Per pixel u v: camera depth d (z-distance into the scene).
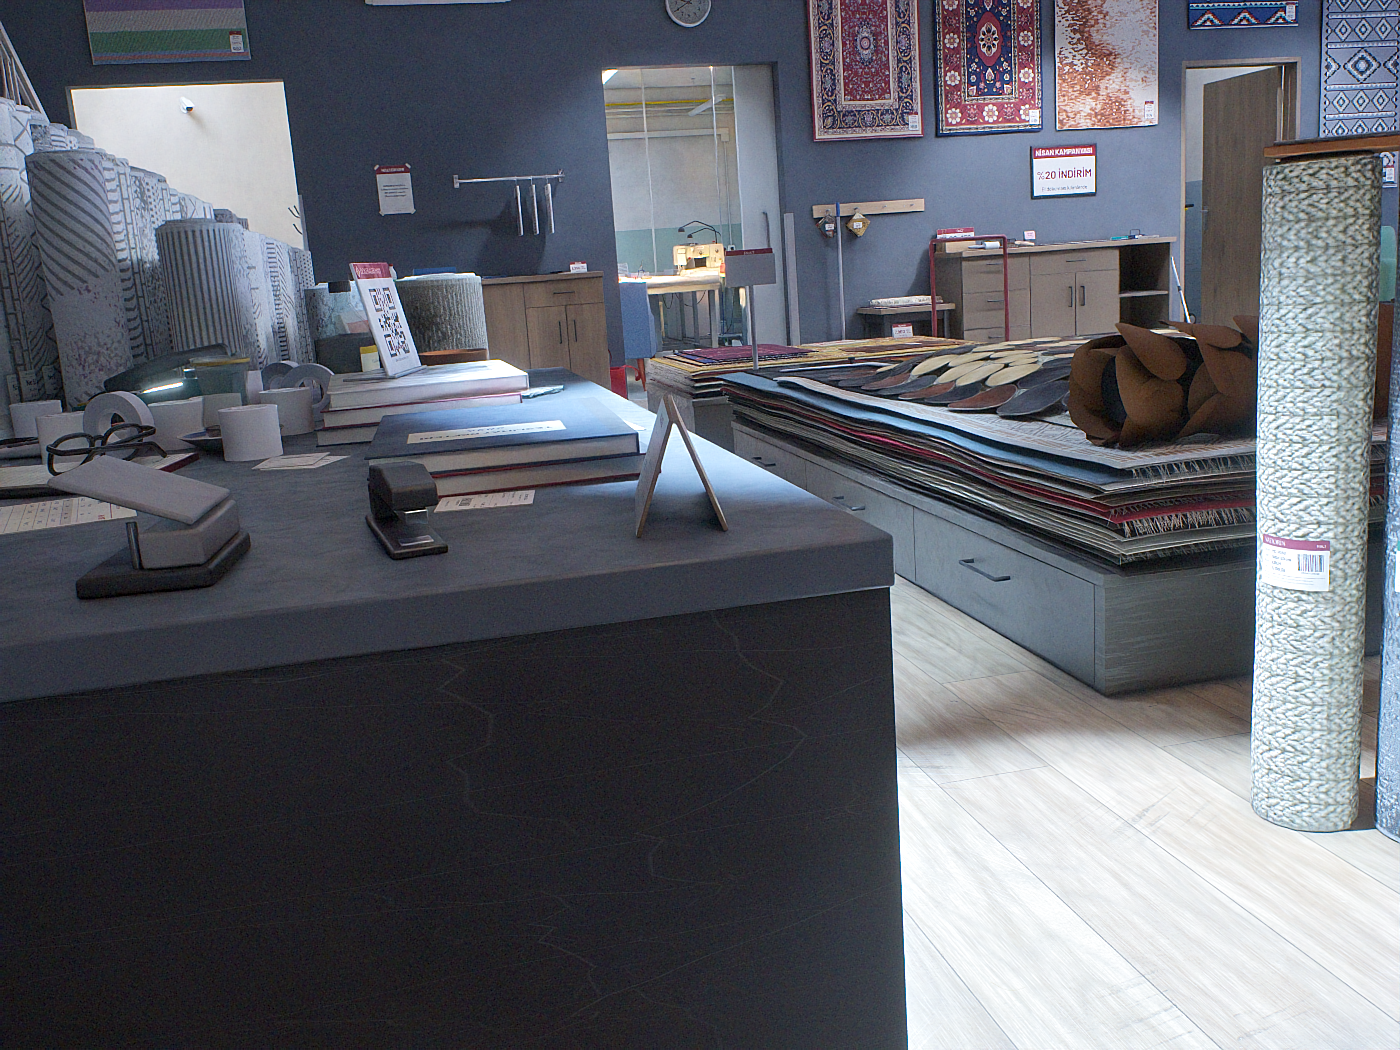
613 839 0.738
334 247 8.074
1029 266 8.630
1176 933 1.677
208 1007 0.701
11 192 2.657
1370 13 9.435
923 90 8.774
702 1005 0.772
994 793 2.141
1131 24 9.010
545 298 7.870
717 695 0.737
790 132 8.614
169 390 1.594
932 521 3.305
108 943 0.682
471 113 8.119
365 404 1.332
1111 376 2.606
